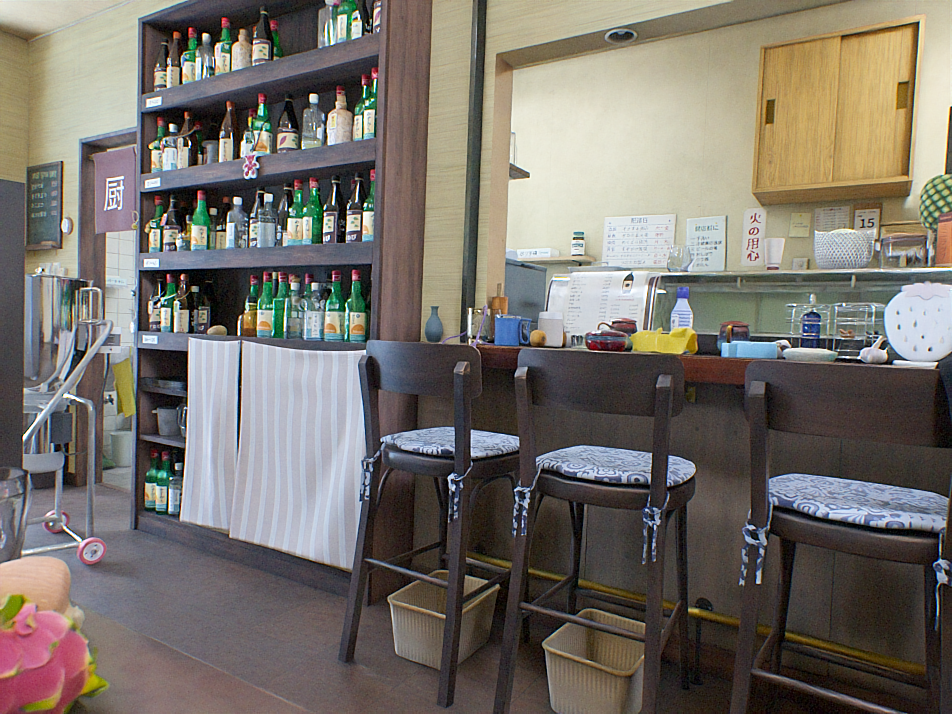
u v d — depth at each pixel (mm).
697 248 3551
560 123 3965
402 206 2342
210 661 1894
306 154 2426
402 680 1830
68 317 2594
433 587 2174
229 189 3001
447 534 2415
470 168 2284
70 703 477
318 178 2705
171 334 2876
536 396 1628
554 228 3996
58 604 528
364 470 1928
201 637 2036
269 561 2582
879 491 1480
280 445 2522
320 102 2724
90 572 2524
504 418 2280
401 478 2426
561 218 3971
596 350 1905
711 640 1925
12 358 1650
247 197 2971
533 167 4065
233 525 2622
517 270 2605
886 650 1697
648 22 2026
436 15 2422
